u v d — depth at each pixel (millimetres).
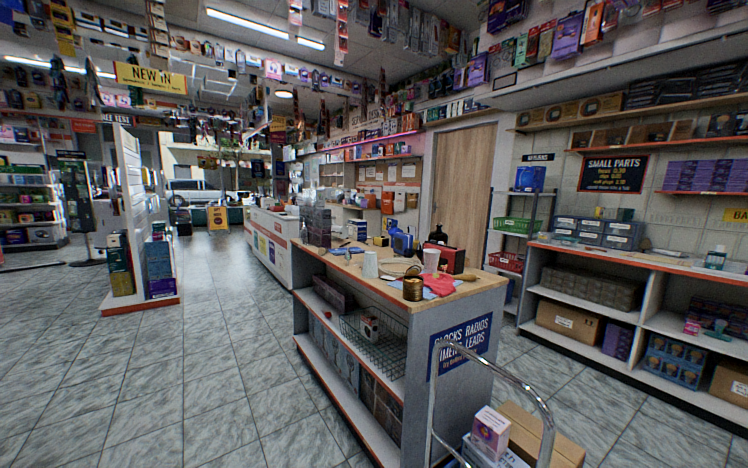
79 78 3813
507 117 2905
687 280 1929
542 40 1900
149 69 2866
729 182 1654
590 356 2019
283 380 1843
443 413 1149
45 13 2352
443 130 3635
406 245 1557
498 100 2479
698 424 1581
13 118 5868
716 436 1506
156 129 7241
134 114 6901
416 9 2378
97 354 2062
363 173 5289
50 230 4876
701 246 1874
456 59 2806
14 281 3427
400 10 2302
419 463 1120
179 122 6665
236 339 2304
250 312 2783
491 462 1000
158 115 6944
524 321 2496
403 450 1049
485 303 1171
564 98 2376
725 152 1762
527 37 1976
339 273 1991
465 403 1233
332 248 1724
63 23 1971
